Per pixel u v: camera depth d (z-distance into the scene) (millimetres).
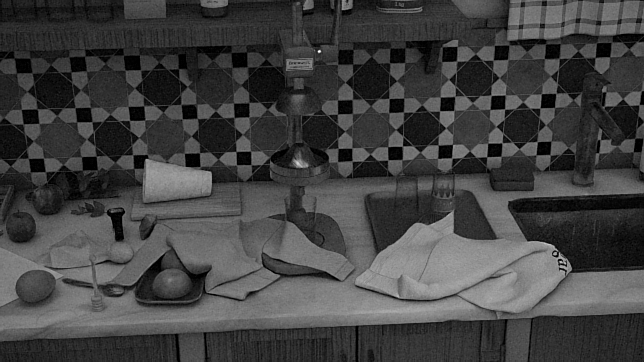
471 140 2264
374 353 1807
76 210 2117
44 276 1742
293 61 1750
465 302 1746
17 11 2039
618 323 1820
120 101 2166
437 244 1848
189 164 2238
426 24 1915
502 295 1745
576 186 2226
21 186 2230
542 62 2199
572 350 1837
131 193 2210
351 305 1739
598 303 1747
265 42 1907
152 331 1703
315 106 1791
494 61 2190
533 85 2220
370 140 2246
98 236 2006
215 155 2233
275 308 1732
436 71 2191
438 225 1958
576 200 2164
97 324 1692
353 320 1724
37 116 2166
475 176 2286
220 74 2157
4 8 2066
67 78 2137
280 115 2205
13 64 2115
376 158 2265
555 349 1834
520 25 2103
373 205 2133
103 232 2023
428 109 2225
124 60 2130
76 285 1815
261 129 2216
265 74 2165
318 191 2212
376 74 2183
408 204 2137
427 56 2151
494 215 2085
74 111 2167
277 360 1805
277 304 1745
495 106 2234
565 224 2185
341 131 2232
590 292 1776
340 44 2150
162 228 1990
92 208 2112
